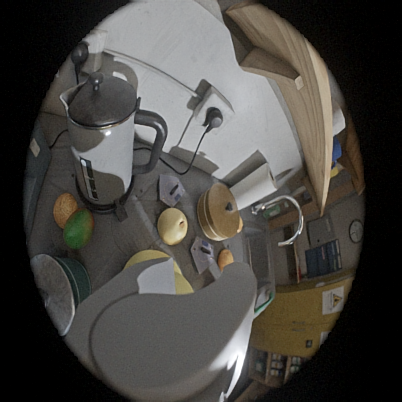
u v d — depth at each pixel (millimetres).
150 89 242
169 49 169
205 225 396
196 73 219
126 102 129
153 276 86
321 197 292
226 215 406
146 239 302
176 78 227
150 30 128
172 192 352
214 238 410
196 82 237
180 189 395
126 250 262
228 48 165
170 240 285
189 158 465
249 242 831
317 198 413
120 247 255
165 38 148
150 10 92
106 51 129
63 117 207
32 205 107
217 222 371
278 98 248
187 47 169
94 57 114
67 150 211
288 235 1564
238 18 94
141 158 364
